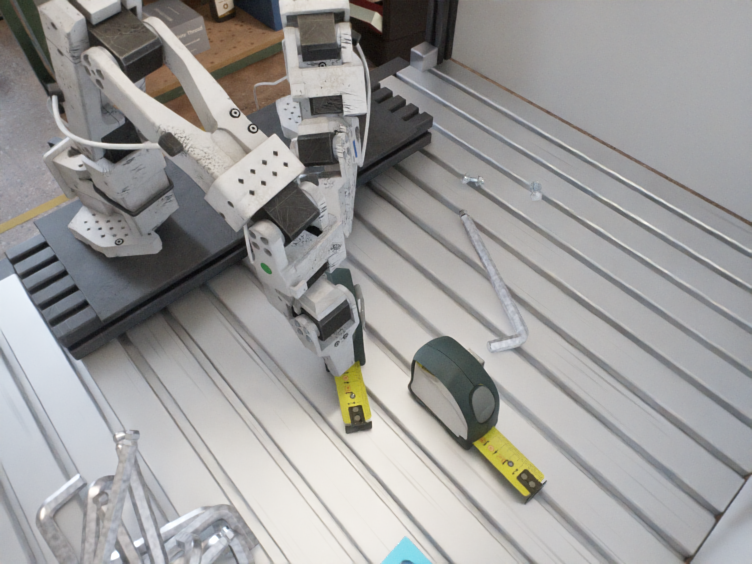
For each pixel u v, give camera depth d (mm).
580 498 412
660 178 625
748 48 496
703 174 593
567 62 646
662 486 416
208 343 500
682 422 450
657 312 522
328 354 405
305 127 417
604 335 499
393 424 462
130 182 434
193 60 324
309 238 355
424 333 503
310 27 413
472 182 618
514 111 706
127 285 484
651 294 526
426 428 447
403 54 2209
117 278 489
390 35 2051
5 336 508
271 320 514
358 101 425
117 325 496
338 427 449
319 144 415
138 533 402
